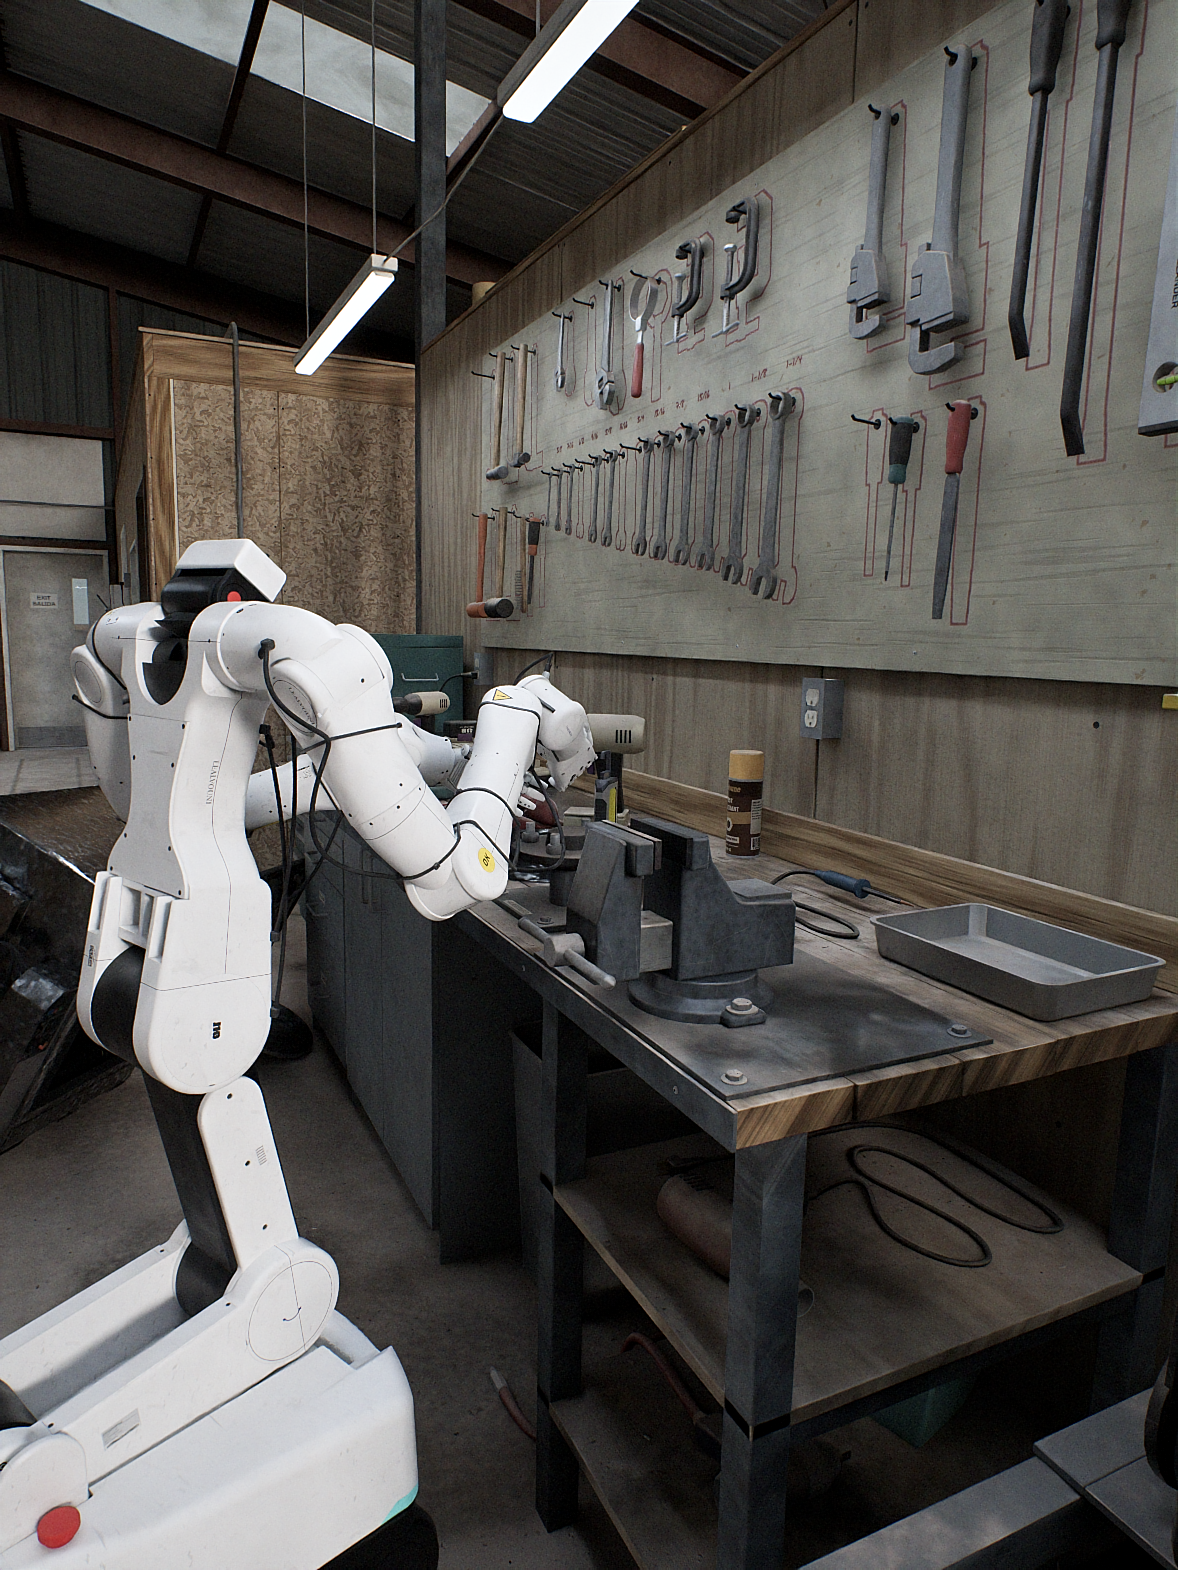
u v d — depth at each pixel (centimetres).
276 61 678.6
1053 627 139.3
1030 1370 151.0
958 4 151.5
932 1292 120.0
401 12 604.1
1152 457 125.2
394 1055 233.1
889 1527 77.6
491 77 654.6
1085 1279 123.0
